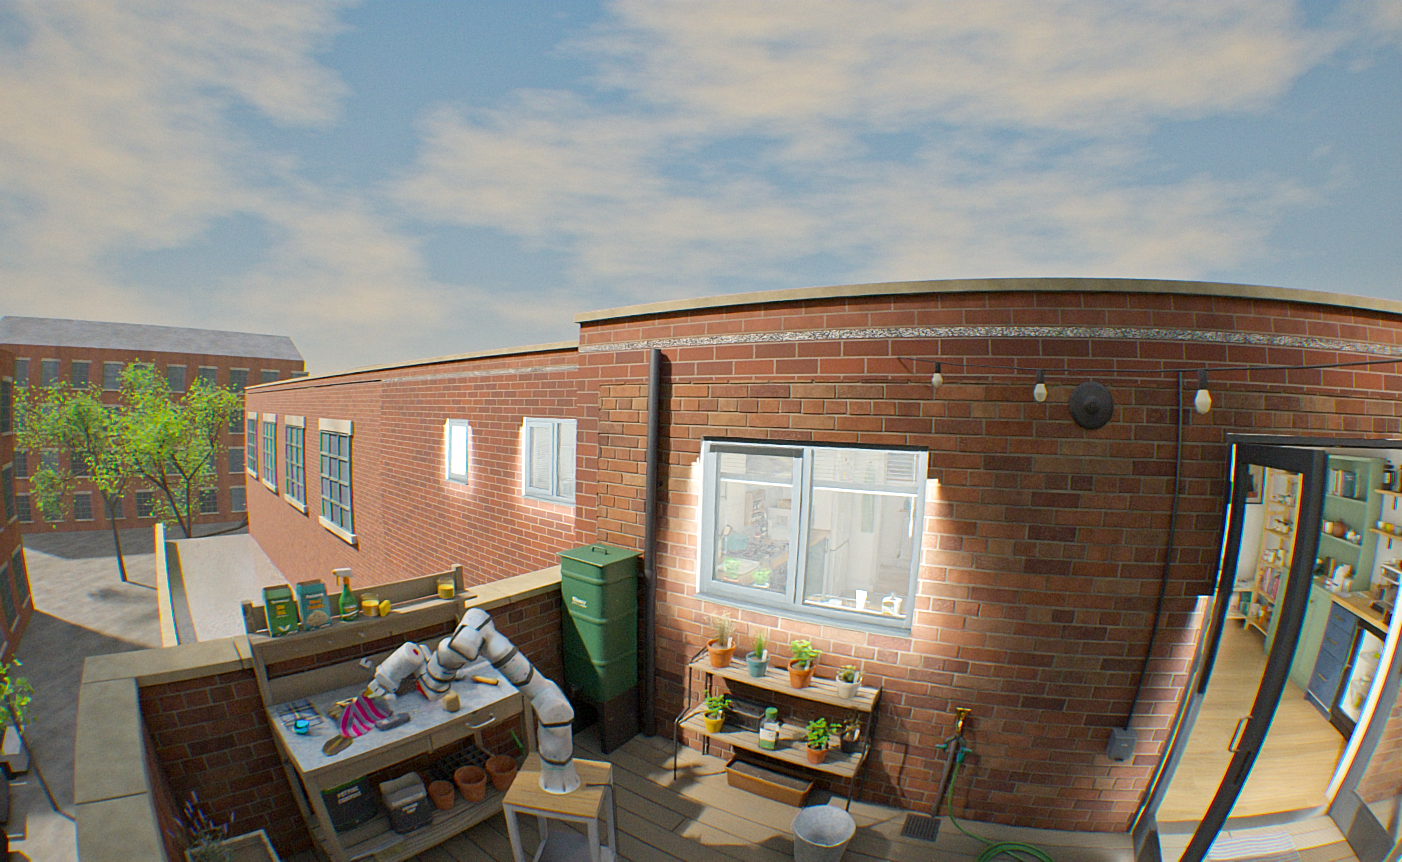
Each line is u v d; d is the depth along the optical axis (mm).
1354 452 1826
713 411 2787
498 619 2540
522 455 4964
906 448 2262
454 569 2270
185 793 979
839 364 2413
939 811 2011
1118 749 1507
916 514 2229
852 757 2142
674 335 2918
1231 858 871
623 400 3112
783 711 2523
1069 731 1723
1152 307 1613
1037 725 1811
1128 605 1643
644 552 3028
